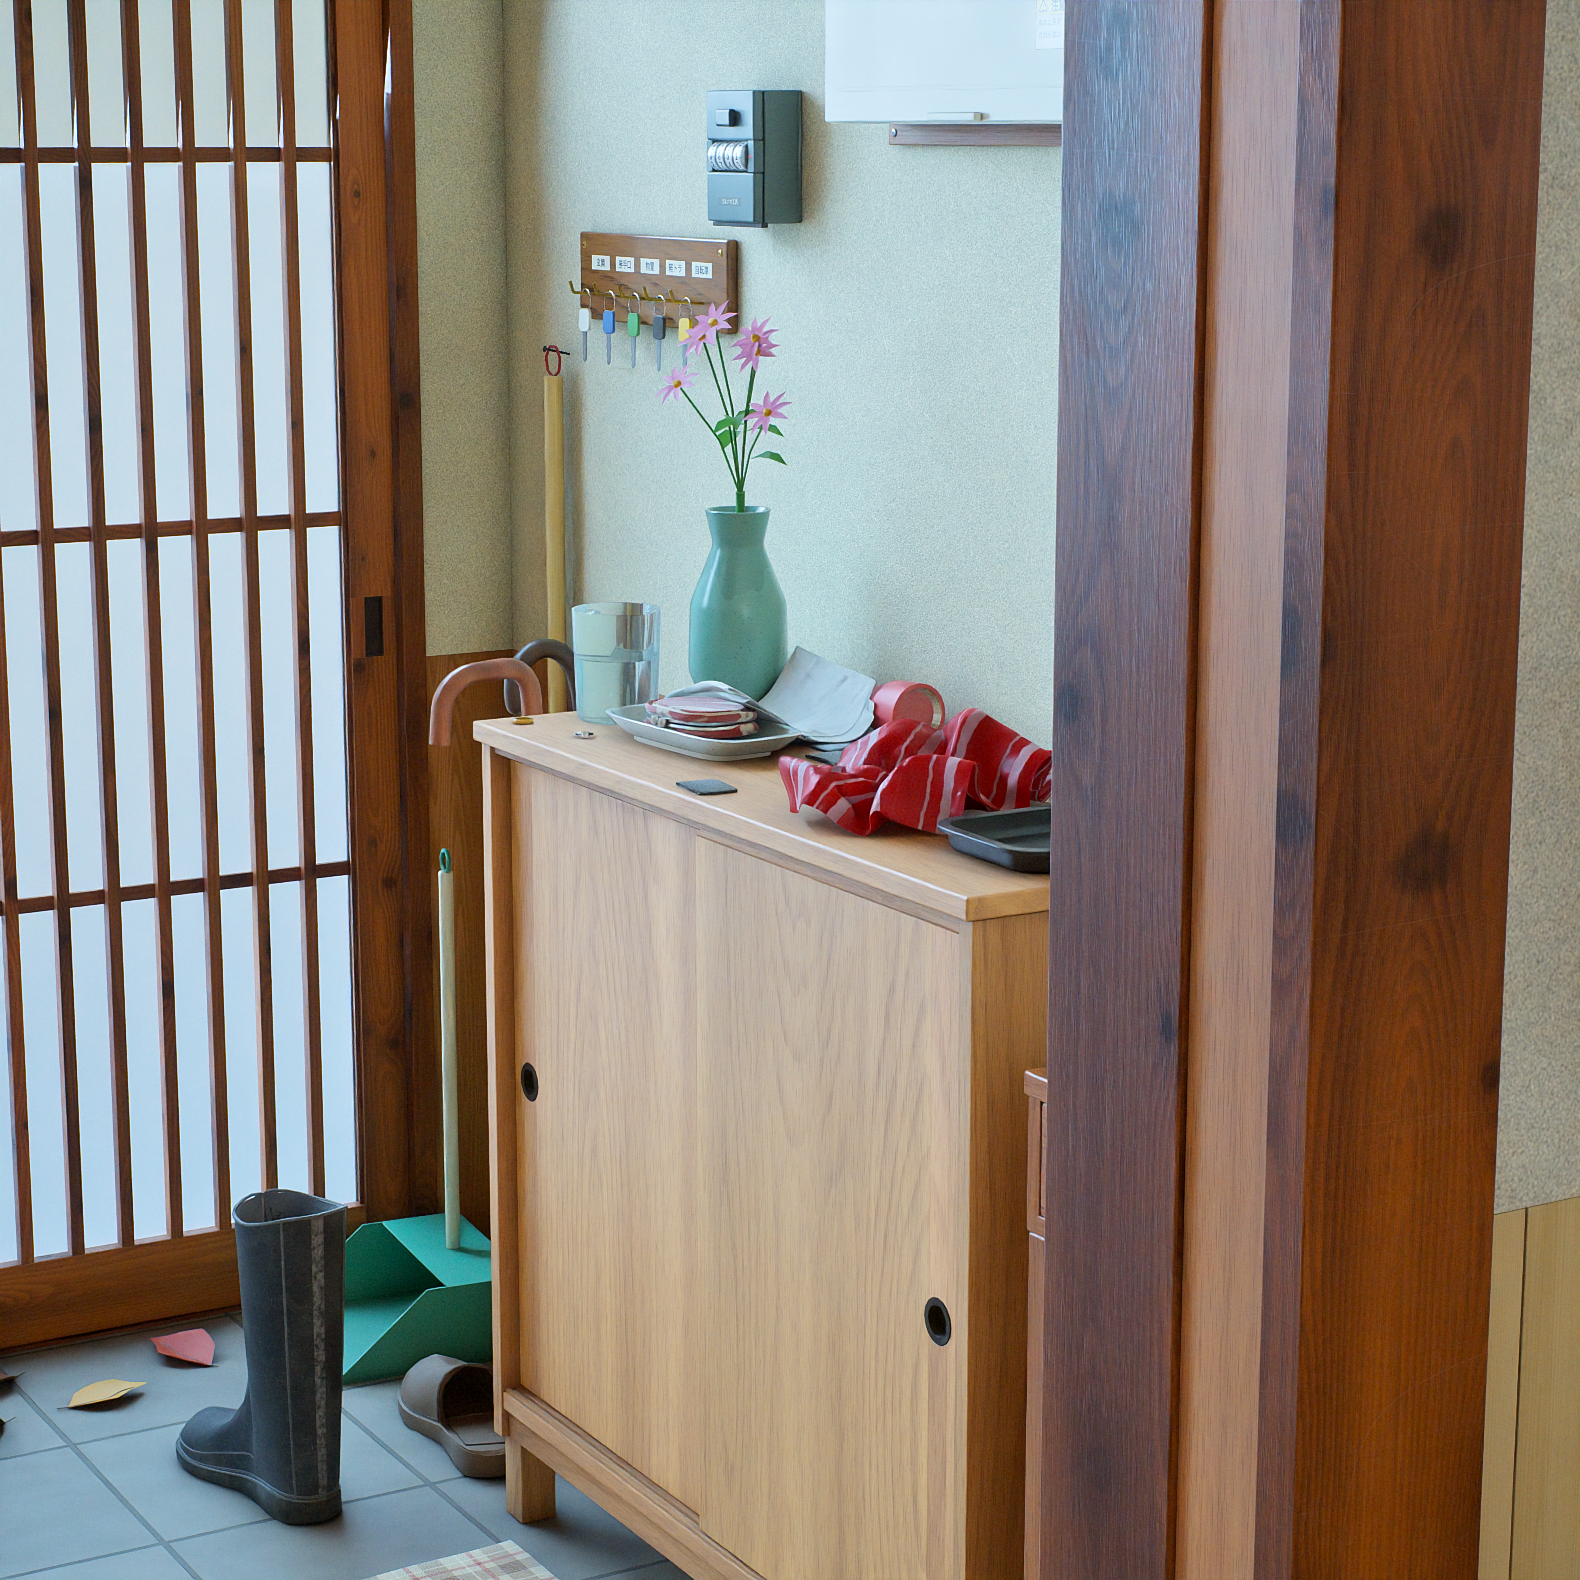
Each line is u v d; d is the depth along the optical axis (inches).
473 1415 145.43
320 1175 161.96
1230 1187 59.41
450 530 159.04
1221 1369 60.18
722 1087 116.83
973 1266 103.30
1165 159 57.86
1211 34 56.60
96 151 148.25
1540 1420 66.66
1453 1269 59.25
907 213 127.20
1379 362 54.88
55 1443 144.43
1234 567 57.55
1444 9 54.33
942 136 123.72
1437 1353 59.40
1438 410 55.70
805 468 135.76
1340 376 54.51
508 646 161.67
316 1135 161.48
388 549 158.17
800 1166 112.49
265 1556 132.99
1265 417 56.40
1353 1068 57.22
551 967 129.48
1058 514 61.74
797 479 136.41
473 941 163.41
